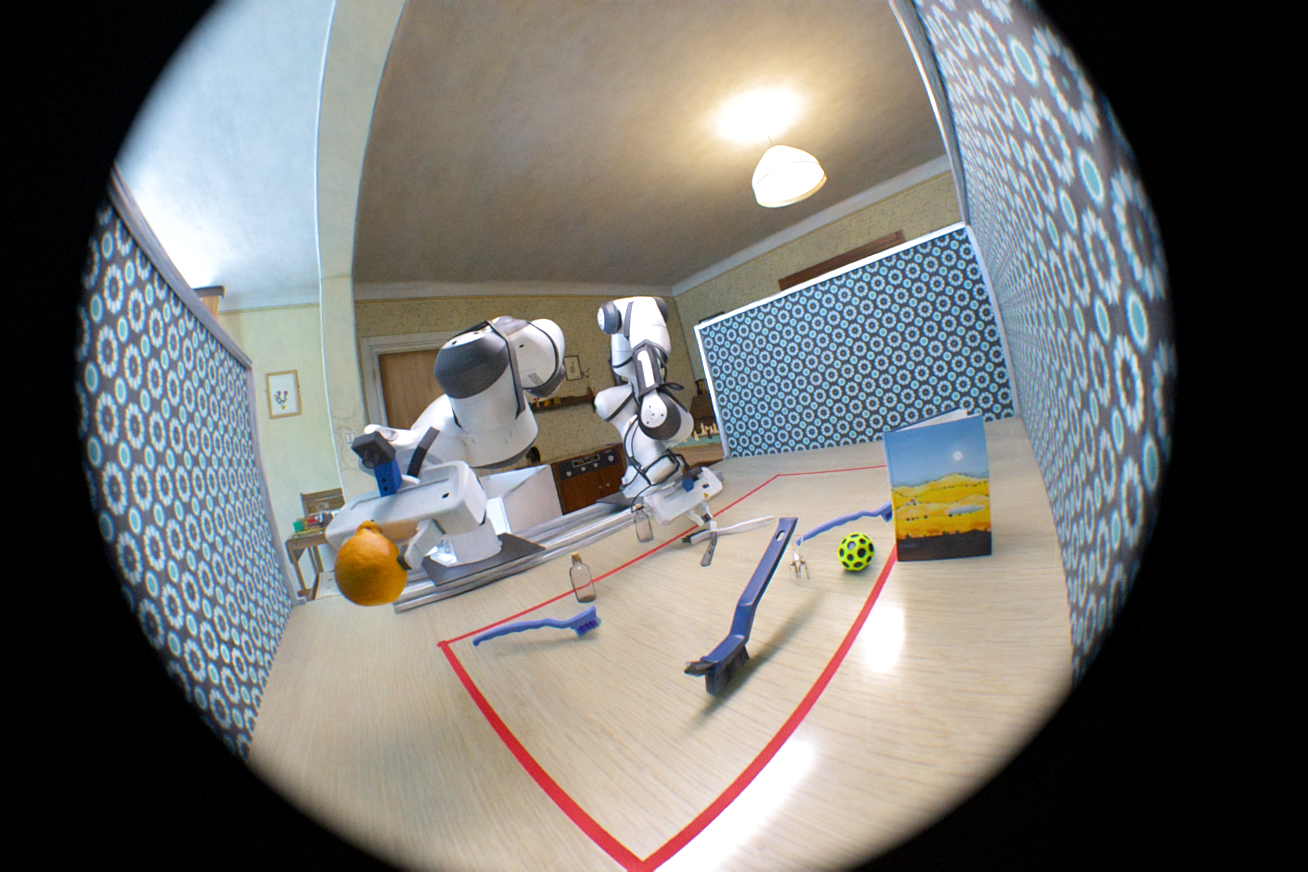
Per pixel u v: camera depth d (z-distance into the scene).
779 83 1.868
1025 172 0.185
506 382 0.467
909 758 0.160
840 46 1.536
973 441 0.405
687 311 5.734
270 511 0.712
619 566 0.817
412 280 3.442
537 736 0.309
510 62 1.437
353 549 0.265
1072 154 0.094
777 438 1.637
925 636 0.301
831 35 1.457
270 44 0.789
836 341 1.390
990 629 0.251
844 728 0.229
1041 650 0.176
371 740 0.274
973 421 0.405
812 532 0.673
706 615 0.528
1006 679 0.176
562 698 0.380
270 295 2.581
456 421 0.487
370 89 0.963
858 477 0.965
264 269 2.258
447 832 0.159
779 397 1.613
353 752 0.245
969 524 0.404
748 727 0.275
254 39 0.719
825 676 0.313
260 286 2.445
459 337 0.457
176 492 0.288
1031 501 0.433
